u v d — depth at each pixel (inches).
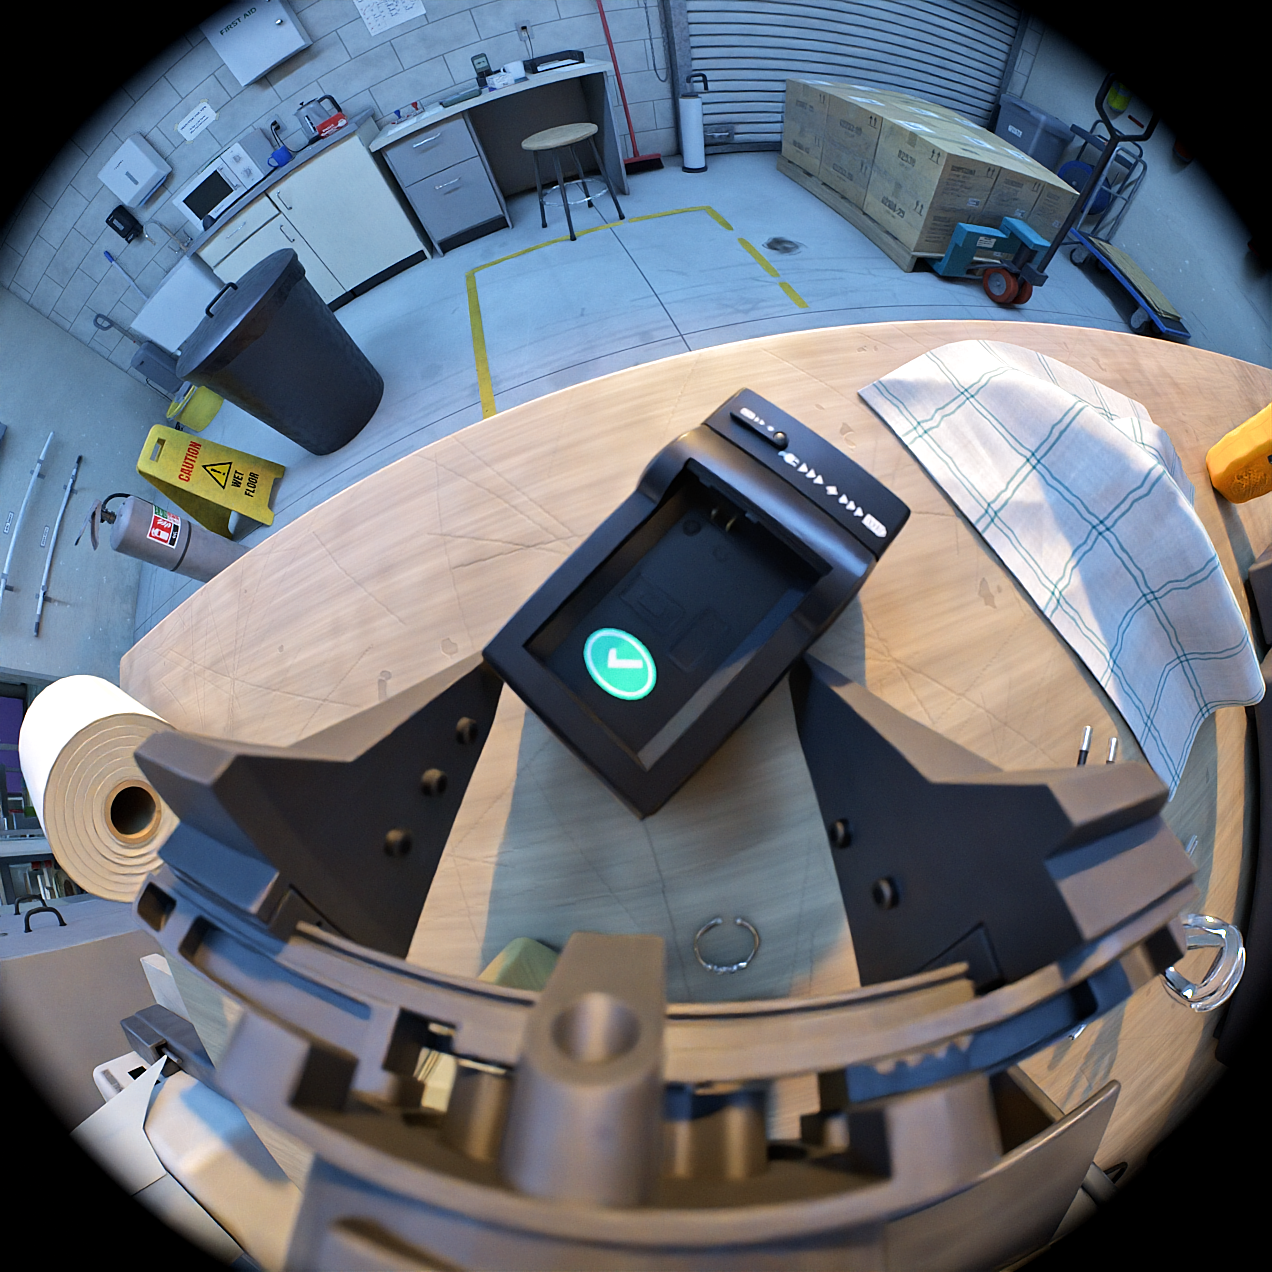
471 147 40.32
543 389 48.94
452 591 5.50
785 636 3.35
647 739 3.65
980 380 4.74
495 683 4.19
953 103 32.03
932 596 4.54
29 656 30.59
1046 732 3.92
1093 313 39.07
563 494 5.51
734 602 3.75
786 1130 3.29
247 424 62.16
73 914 11.66
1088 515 3.85
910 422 4.93
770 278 48.21
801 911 4.12
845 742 2.97
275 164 31.87
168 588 58.12
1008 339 4.98
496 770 4.97
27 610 30.77
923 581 4.59
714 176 57.09
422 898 2.92
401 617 5.56
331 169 34.26
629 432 5.55
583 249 55.05
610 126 43.42
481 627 5.33
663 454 3.59
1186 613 2.82
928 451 4.82
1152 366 4.22
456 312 55.94
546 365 49.80
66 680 4.06
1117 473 3.22
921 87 30.97
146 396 61.40
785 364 5.44
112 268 27.25
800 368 5.39
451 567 5.57
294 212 38.38
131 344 47.18
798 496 3.47
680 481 3.72
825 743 3.29
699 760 3.27
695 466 3.57
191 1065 6.00
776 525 3.36
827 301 46.09
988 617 4.36
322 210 41.03
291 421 43.82
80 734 3.04
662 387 5.63
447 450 6.00
